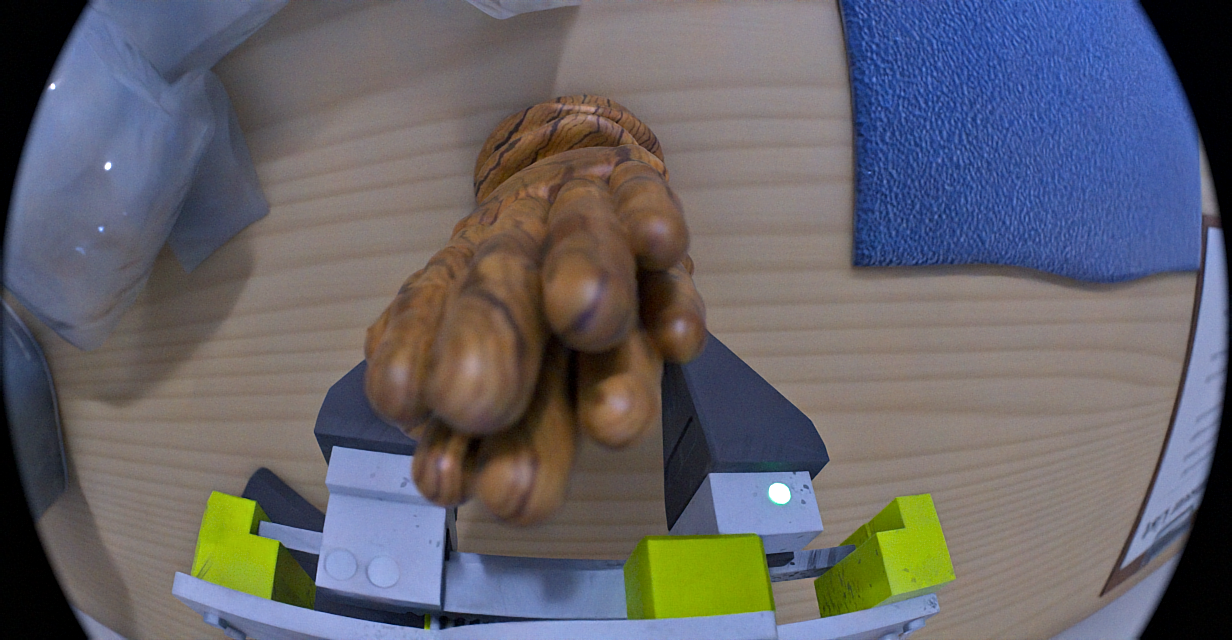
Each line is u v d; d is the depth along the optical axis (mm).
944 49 166
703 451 111
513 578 93
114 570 235
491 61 170
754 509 103
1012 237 186
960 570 241
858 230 184
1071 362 209
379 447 95
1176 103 165
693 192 184
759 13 168
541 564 106
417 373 51
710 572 87
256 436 205
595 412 54
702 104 176
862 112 173
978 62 167
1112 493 240
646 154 111
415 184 180
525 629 75
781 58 172
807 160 182
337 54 166
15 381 156
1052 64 166
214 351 194
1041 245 187
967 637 262
